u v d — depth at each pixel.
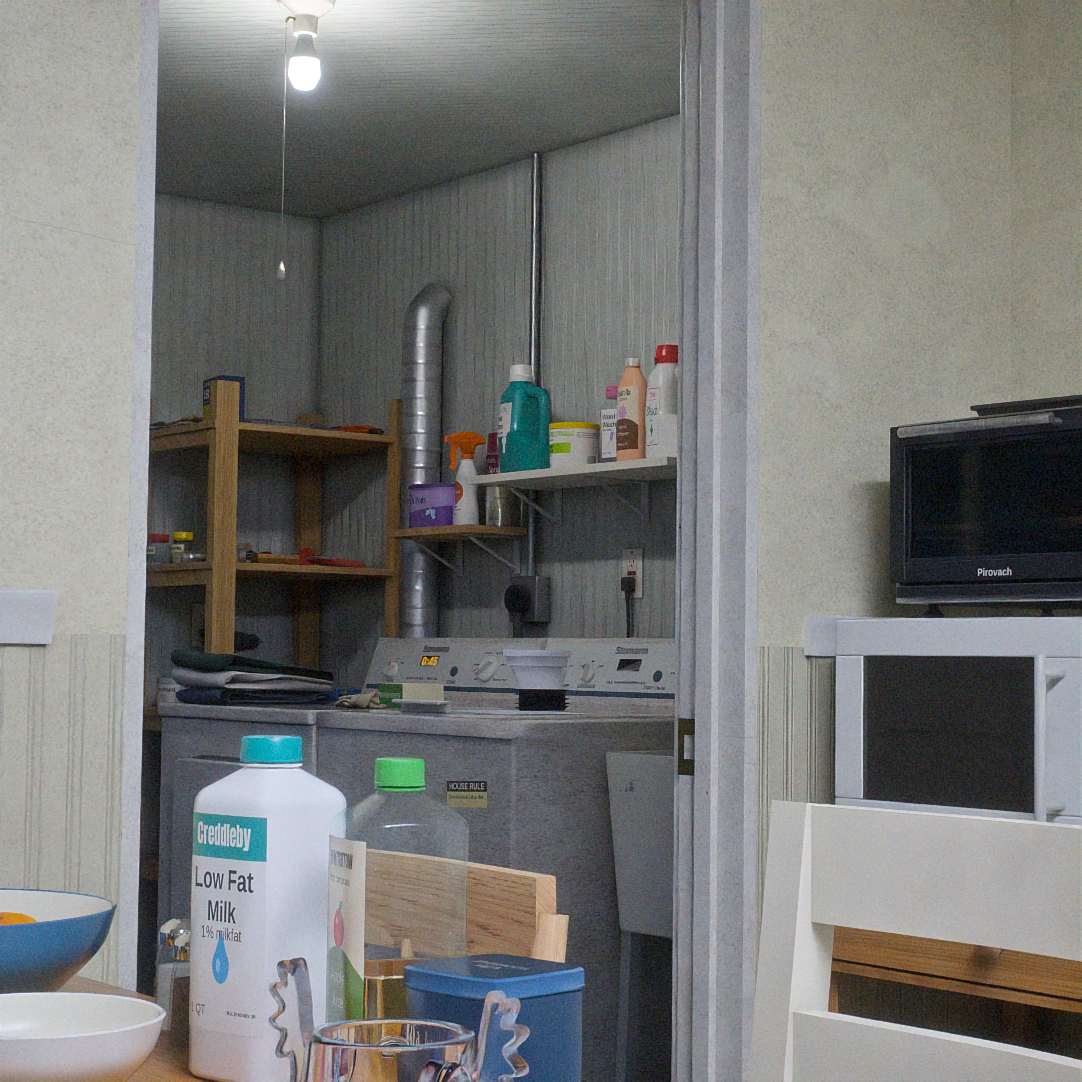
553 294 5.088
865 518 2.646
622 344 4.874
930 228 2.743
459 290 5.399
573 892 3.967
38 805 1.940
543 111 4.745
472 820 3.979
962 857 1.279
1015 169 2.844
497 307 5.266
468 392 5.348
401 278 5.613
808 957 1.366
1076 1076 1.179
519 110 4.739
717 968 2.521
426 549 5.270
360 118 4.828
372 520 5.671
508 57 4.322
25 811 1.932
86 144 1.994
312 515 5.849
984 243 2.810
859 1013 2.607
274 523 5.824
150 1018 1.372
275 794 1.417
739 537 2.524
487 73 4.442
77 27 1.993
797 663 2.562
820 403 2.603
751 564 2.519
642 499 4.784
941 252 2.755
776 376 2.557
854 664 2.463
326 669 5.820
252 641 5.384
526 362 5.161
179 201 5.675
